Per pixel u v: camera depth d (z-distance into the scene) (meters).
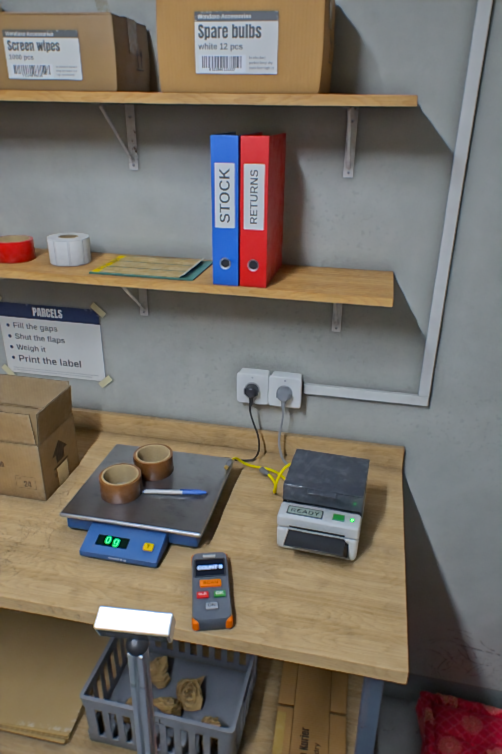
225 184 1.141
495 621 1.703
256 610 1.102
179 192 1.384
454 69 1.168
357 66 1.201
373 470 1.532
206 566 1.162
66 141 1.391
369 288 1.219
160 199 1.400
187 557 1.228
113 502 1.297
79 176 1.419
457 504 1.571
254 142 1.099
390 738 1.789
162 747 1.487
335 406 1.528
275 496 1.424
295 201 1.336
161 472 1.377
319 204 1.328
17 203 1.482
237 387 1.515
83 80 1.125
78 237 1.358
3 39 1.120
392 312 1.394
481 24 1.114
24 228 1.507
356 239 1.342
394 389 1.474
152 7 1.237
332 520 1.200
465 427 1.475
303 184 1.317
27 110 1.381
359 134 1.252
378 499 1.419
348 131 1.154
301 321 1.451
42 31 1.100
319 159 1.289
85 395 1.682
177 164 1.358
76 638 1.809
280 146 1.213
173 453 1.492
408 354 1.428
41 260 1.399
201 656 1.748
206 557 1.186
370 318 1.411
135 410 1.666
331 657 1.011
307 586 1.158
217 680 1.706
